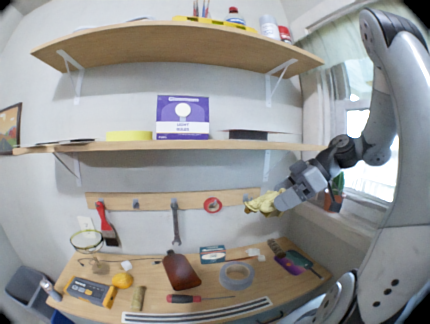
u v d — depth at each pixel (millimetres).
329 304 81
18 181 383
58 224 462
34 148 233
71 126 429
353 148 234
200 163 553
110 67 424
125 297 310
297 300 330
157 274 446
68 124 425
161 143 303
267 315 311
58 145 251
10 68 246
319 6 280
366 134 197
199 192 552
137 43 321
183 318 264
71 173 455
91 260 441
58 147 252
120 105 461
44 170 421
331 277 353
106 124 461
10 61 228
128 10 371
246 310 288
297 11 422
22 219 401
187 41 339
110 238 488
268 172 595
